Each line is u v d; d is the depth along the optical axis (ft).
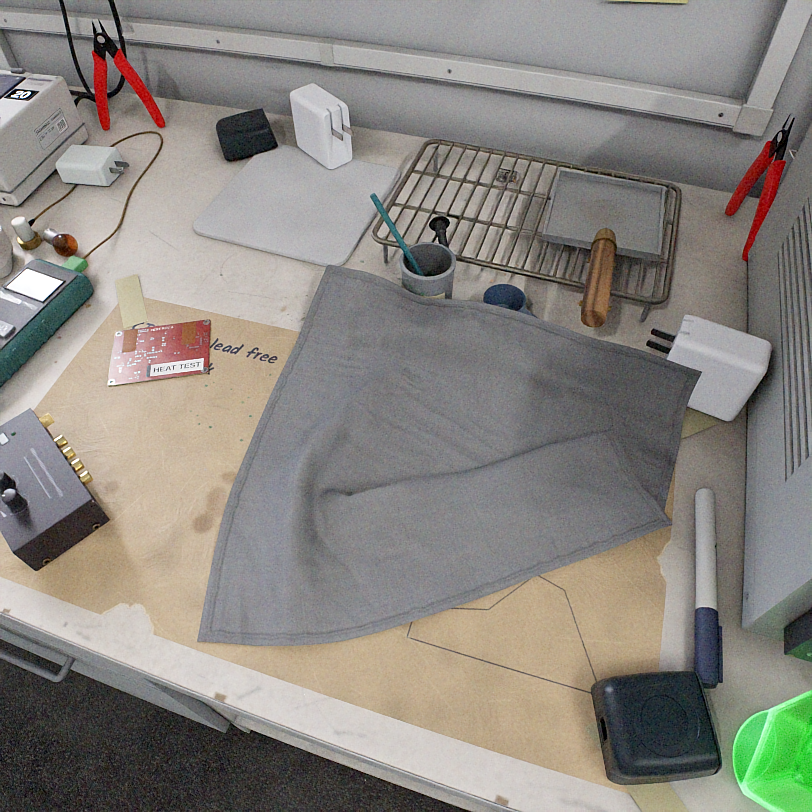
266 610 1.347
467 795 1.151
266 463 1.569
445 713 1.229
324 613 1.340
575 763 1.172
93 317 1.889
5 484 1.391
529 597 1.362
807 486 1.140
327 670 1.280
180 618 1.348
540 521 1.441
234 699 1.255
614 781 1.135
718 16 1.842
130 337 1.823
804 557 1.080
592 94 2.103
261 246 2.036
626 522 1.430
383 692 1.253
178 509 1.504
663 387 1.615
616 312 1.859
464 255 2.016
